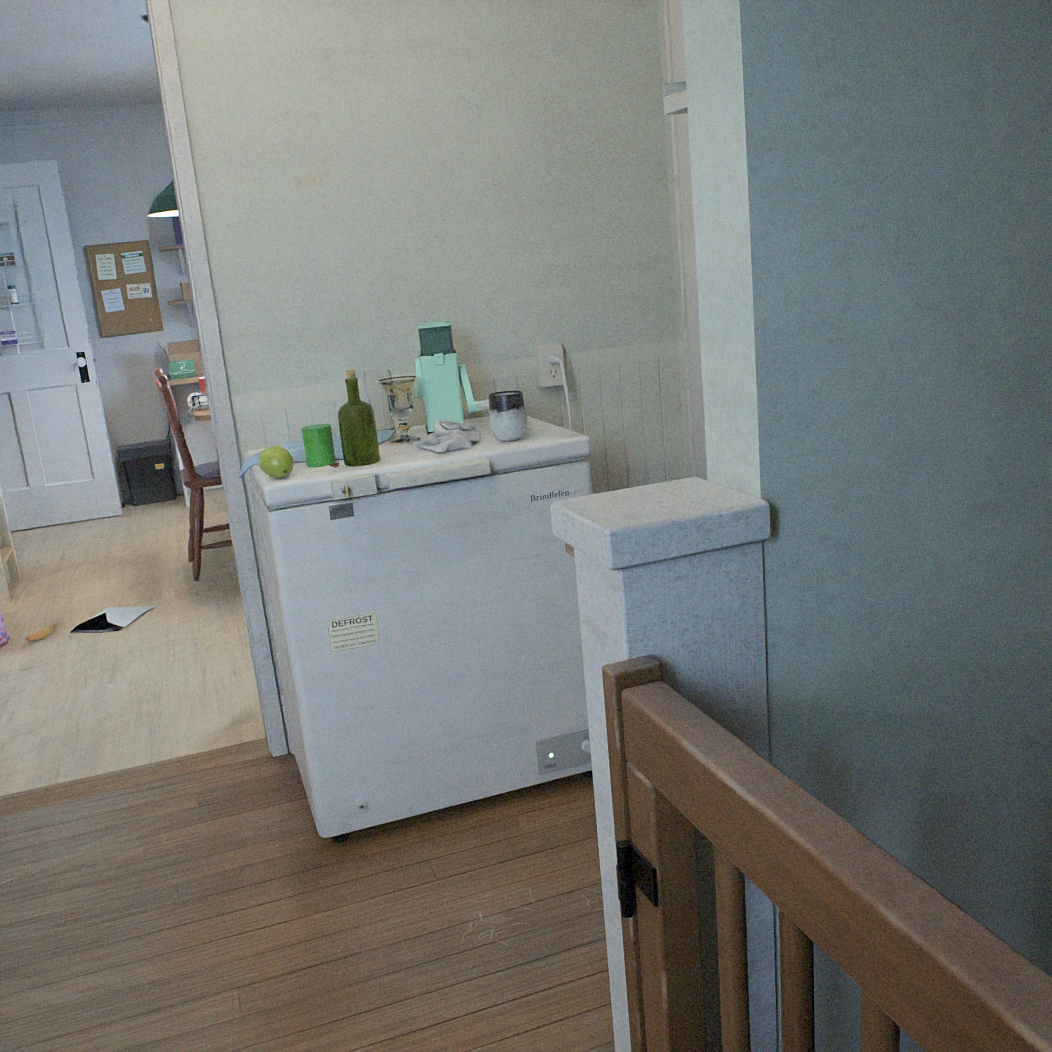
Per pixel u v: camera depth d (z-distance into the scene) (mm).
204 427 6512
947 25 731
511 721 2363
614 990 897
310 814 2453
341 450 2357
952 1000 415
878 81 721
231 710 3101
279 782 2625
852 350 759
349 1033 1720
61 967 1955
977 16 737
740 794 568
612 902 861
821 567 790
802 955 560
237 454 2571
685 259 2769
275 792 2575
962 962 416
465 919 2001
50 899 2187
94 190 6020
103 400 6277
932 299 774
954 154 755
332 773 2243
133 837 2417
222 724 3006
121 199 6080
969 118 753
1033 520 854
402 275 2637
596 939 1905
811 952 564
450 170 2622
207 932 2030
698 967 739
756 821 554
